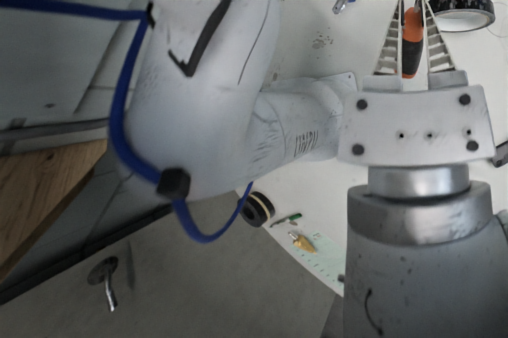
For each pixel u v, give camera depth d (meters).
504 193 0.177
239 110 0.055
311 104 0.172
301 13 0.336
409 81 0.282
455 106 0.082
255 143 0.072
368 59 0.298
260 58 0.069
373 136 0.073
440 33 0.139
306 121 0.141
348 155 0.065
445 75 0.110
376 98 0.088
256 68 0.067
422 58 0.298
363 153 0.066
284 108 0.124
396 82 0.110
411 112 0.082
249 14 0.056
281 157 0.088
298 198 0.165
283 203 0.150
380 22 0.327
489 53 0.298
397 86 0.108
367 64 0.294
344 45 0.309
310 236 0.115
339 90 0.228
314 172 0.202
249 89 0.063
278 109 0.116
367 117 0.081
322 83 0.210
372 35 0.317
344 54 0.302
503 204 0.164
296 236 0.102
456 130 0.073
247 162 0.054
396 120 0.079
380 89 0.107
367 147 0.069
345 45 0.309
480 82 0.277
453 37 0.313
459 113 0.079
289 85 0.206
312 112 0.161
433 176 0.055
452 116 0.078
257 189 0.152
